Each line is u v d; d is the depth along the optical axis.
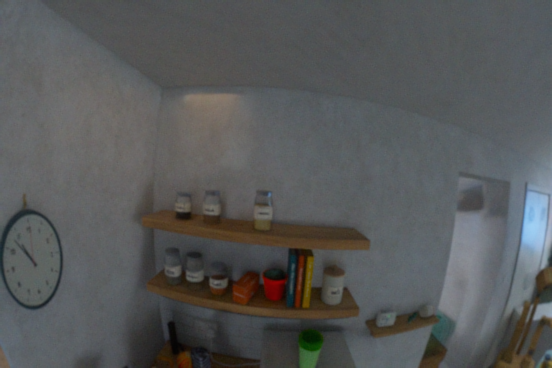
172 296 0.849
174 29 0.538
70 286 0.417
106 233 0.655
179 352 0.993
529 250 1.147
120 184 0.755
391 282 1.095
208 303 0.853
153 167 1.041
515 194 1.113
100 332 0.527
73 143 0.460
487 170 1.095
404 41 0.503
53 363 0.236
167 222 0.839
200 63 0.790
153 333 0.954
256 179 1.063
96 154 0.588
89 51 0.455
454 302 1.944
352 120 1.064
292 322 1.081
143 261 0.938
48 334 0.259
